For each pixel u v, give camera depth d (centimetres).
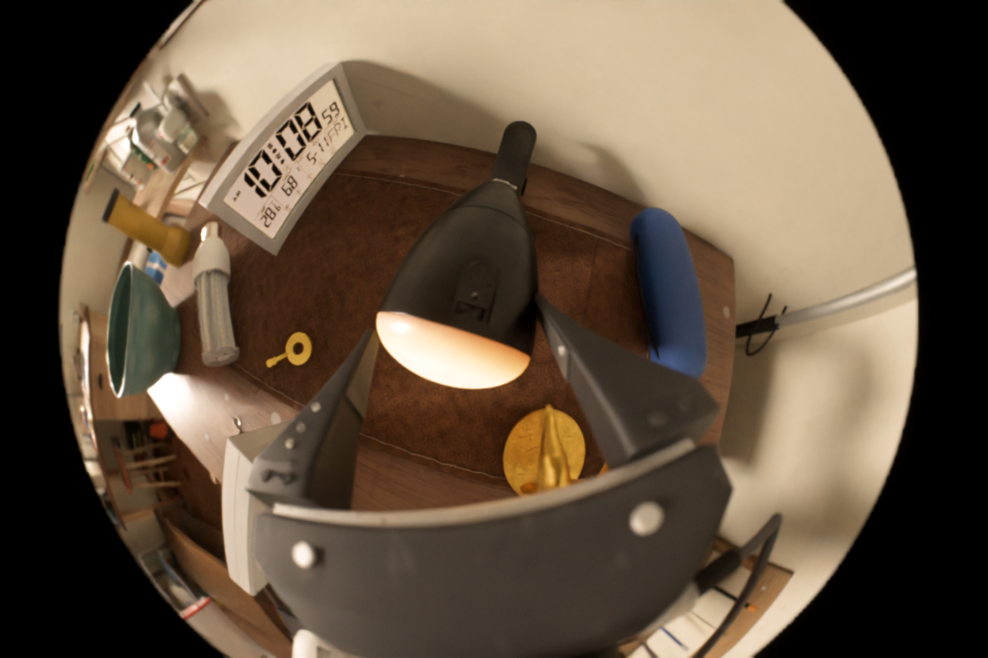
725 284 23.5
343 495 6.1
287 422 13.8
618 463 5.6
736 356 50.9
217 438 16.7
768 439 31.7
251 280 19.8
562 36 10.6
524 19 9.9
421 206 22.1
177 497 64.6
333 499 5.6
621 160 20.3
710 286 23.2
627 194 24.3
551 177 24.0
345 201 21.8
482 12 9.8
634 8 6.4
